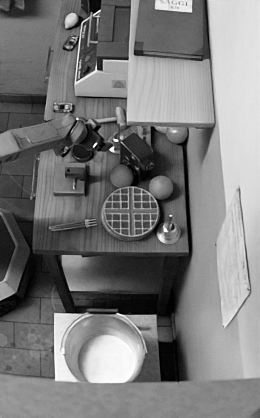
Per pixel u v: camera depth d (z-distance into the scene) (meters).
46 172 1.728
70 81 1.959
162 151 1.872
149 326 1.897
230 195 1.131
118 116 1.884
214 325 1.289
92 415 0.482
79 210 1.678
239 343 1.008
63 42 2.057
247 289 0.941
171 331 2.329
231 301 1.075
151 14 1.470
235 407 0.527
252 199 0.941
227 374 1.119
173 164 1.851
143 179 1.794
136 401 0.519
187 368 1.844
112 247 1.631
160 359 2.239
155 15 1.471
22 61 2.608
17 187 2.569
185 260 1.903
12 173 2.606
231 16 1.186
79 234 1.631
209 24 1.497
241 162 1.037
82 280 2.150
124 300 2.367
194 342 1.653
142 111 1.308
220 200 1.244
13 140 1.230
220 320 1.211
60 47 2.040
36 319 2.211
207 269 1.409
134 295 2.392
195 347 1.630
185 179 1.942
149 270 2.244
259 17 0.936
